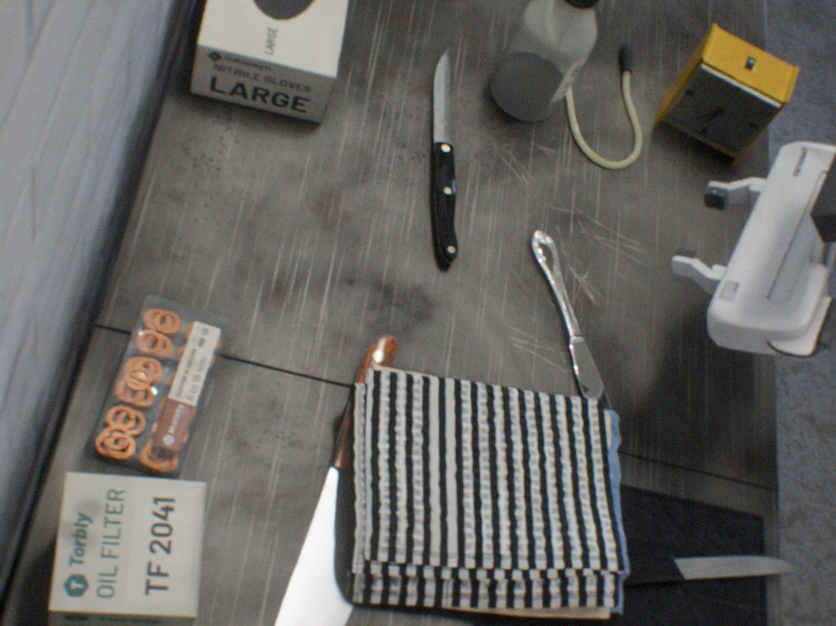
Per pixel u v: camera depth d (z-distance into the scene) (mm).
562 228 1118
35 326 714
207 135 1062
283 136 1084
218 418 938
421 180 1101
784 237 938
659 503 999
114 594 751
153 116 1125
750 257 933
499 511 912
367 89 1135
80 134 699
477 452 934
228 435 933
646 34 1271
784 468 2146
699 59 1126
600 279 1101
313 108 1083
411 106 1140
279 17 1070
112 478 785
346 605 890
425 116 1138
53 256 715
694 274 959
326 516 914
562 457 948
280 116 1093
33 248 636
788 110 2589
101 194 875
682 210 1167
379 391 938
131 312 961
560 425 964
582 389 1032
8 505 798
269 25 1052
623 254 1122
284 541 905
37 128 561
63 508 768
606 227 1132
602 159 1171
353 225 1058
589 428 966
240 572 885
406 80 1153
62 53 576
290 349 983
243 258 1012
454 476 921
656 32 1277
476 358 1026
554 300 1076
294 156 1076
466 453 933
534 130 1166
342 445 937
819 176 973
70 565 752
